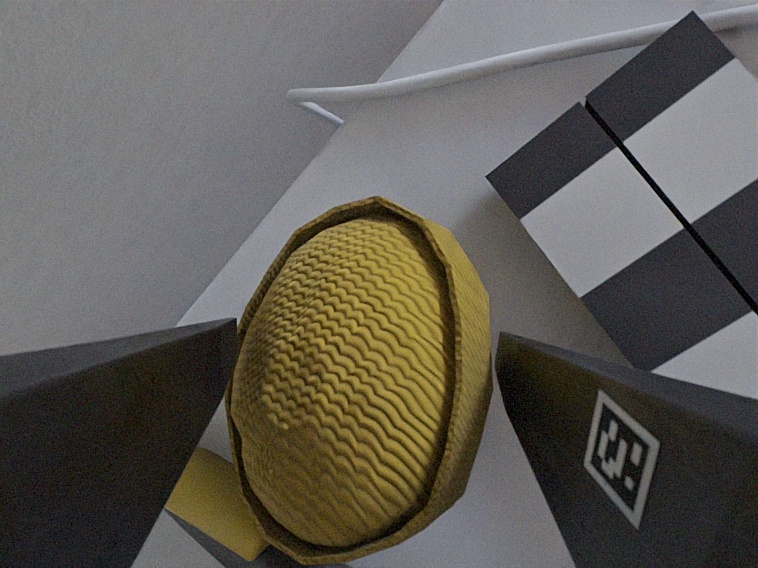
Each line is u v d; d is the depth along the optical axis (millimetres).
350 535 115
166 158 215
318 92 163
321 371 109
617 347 142
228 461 184
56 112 162
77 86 160
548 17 142
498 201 149
